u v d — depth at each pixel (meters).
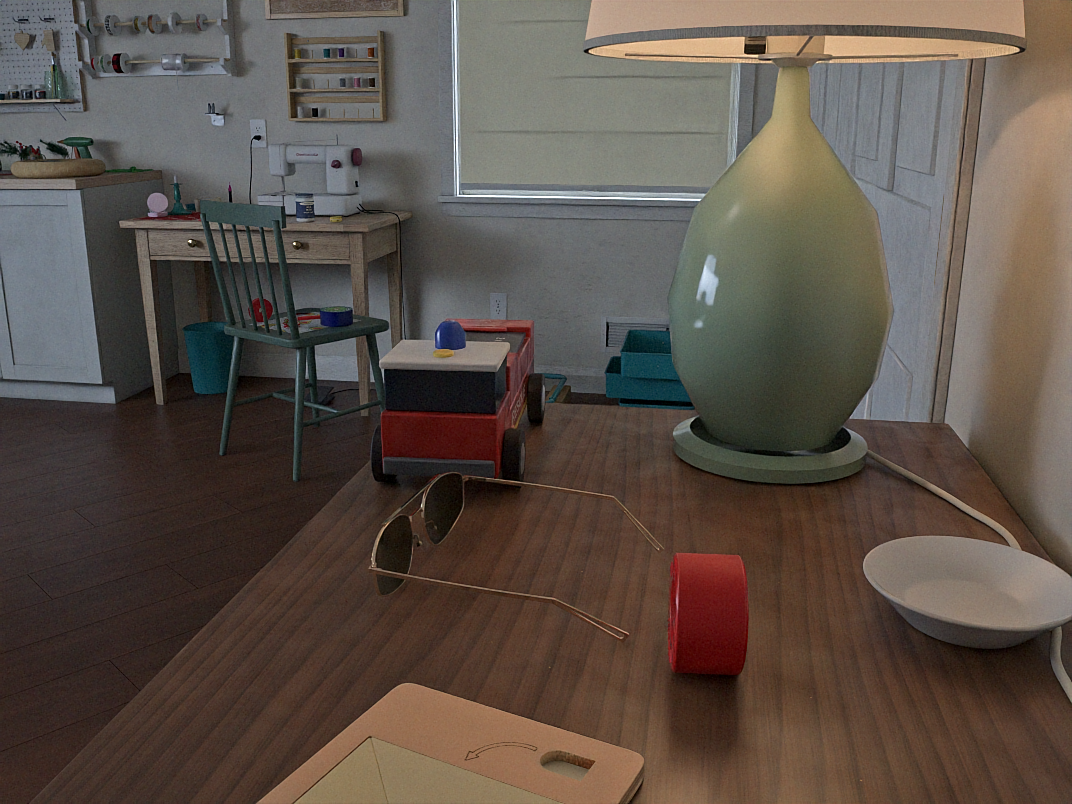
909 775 0.392
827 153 0.687
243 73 4.027
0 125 4.284
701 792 0.383
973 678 0.461
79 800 0.376
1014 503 0.723
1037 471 0.677
